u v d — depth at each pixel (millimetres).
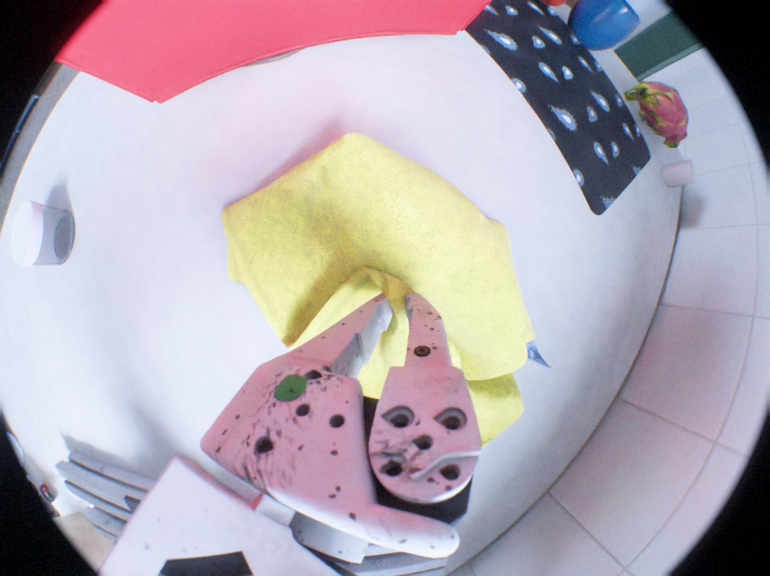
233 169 150
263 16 97
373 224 109
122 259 139
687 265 208
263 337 161
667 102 146
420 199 105
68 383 129
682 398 147
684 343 175
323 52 151
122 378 143
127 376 144
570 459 215
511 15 169
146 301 145
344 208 112
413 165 113
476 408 145
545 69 178
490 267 111
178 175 143
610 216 200
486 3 116
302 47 140
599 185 193
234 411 57
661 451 136
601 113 192
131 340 144
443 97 168
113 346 140
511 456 198
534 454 203
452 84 168
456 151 172
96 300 135
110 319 139
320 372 60
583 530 150
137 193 138
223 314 156
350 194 106
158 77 101
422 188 107
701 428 107
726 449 68
